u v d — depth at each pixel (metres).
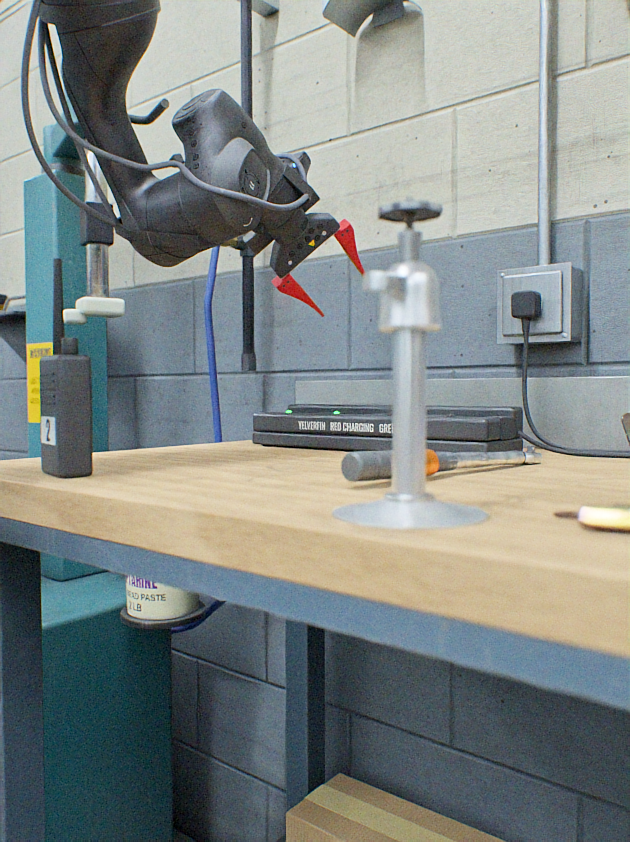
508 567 0.344
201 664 1.497
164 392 1.546
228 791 1.457
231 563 0.467
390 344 1.172
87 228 1.199
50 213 1.375
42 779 0.796
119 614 1.266
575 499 0.528
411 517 0.435
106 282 1.230
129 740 1.289
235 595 0.467
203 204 0.786
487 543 0.378
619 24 0.931
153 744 1.333
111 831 1.263
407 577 0.381
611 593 0.313
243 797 1.429
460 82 1.077
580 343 0.976
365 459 0.581
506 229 1.038
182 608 1.210
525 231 1.020
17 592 0.769
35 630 0.786
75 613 1.208
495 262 1.051
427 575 0.373
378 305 1.185
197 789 1.518
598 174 0.953
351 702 1.247
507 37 1.028
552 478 0.653
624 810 0.958
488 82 1.049
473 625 0.358
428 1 1.107
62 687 1.180
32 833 0.788
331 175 1.238
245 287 1.269
